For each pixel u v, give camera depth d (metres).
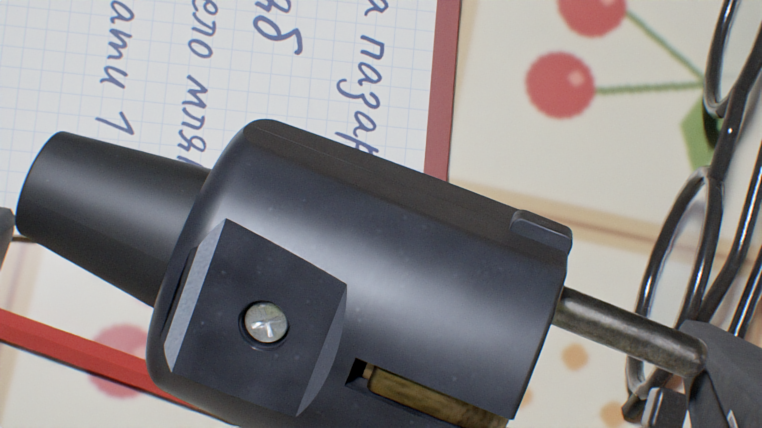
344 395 0.142
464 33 0.339
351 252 0.141
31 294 0.319
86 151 0.155
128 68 0.323
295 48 0.329
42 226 0.154
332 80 0.329
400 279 0.141
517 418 0.328
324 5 0.331
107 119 0.321
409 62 0.331
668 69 0.344
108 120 0.321
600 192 0.338
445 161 0.329
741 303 0.303
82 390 0.318
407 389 0.141
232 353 0.145
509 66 0.340
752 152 0.344
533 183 0.336
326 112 0.328
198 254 0.142
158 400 0.319
